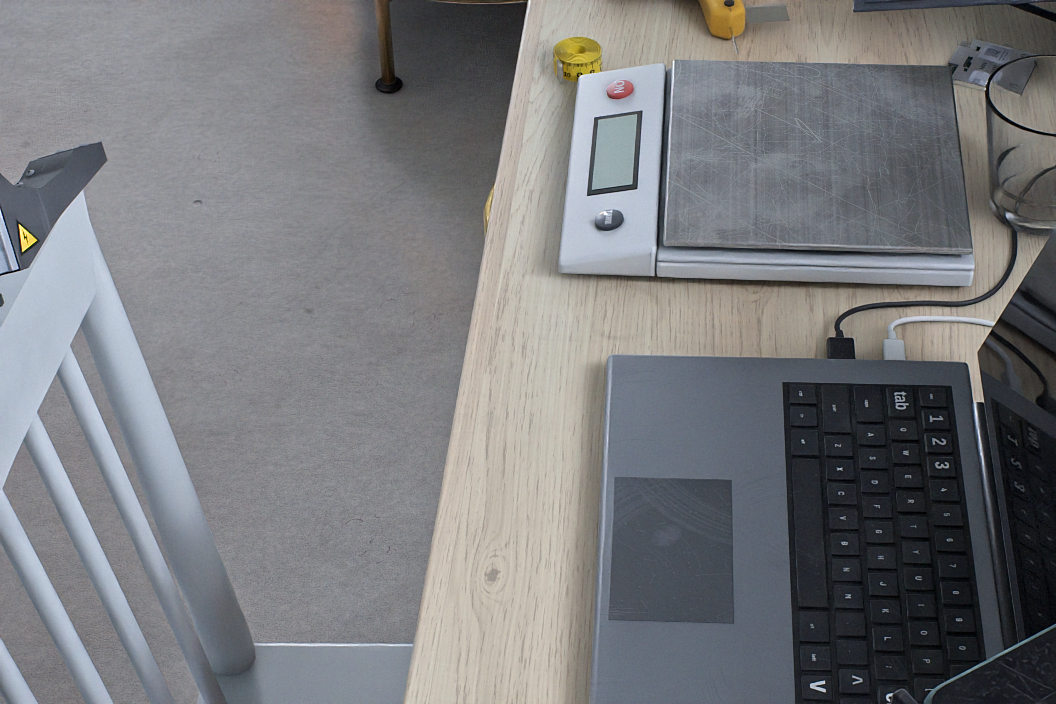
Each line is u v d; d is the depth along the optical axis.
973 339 1.295
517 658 1.116
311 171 2.669
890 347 1.274
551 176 1.429
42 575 1.162
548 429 1.245
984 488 1.178
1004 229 1.374
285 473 2.269
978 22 1.554
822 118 1.412
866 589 1.125
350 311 2.465
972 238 1.368
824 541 1.151
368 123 2.743
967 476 1.186
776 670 1.086
